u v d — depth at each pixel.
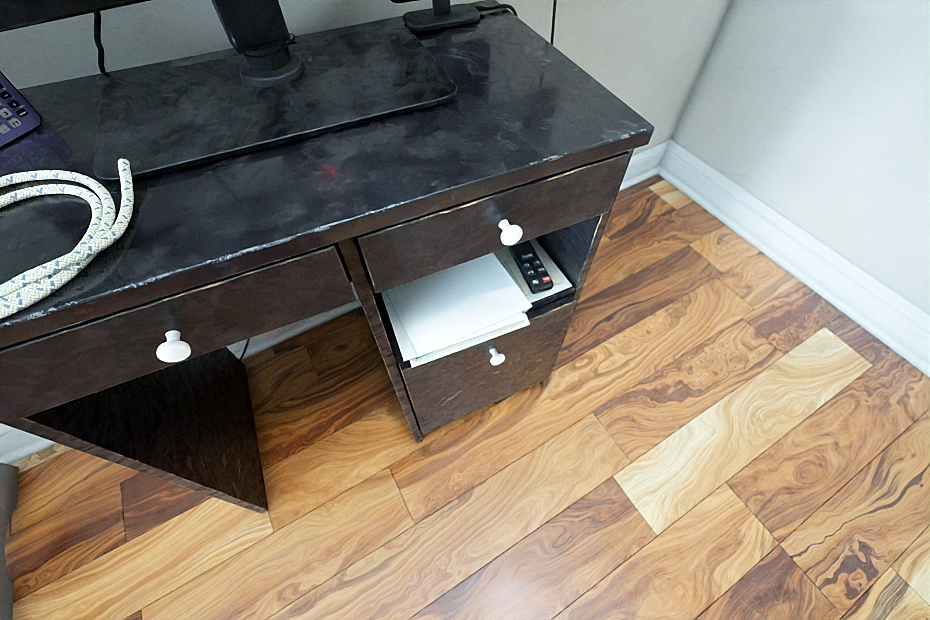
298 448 1.043
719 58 1.298
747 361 1.175
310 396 1.123
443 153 0.462
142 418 0.631
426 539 0.927
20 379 0.381
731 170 1.417
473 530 0.936
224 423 0.903
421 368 0.708
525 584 0.878
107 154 0.446
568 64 0.577
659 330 1.236
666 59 1.240
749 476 0.999
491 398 0.982
